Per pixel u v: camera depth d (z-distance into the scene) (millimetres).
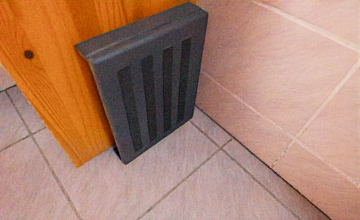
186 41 386
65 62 330
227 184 503
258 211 470
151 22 352
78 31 315
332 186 421
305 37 322
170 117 517
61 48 313
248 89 457
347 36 283
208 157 544
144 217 451
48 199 464
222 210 467
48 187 479
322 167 416
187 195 483
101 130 483
